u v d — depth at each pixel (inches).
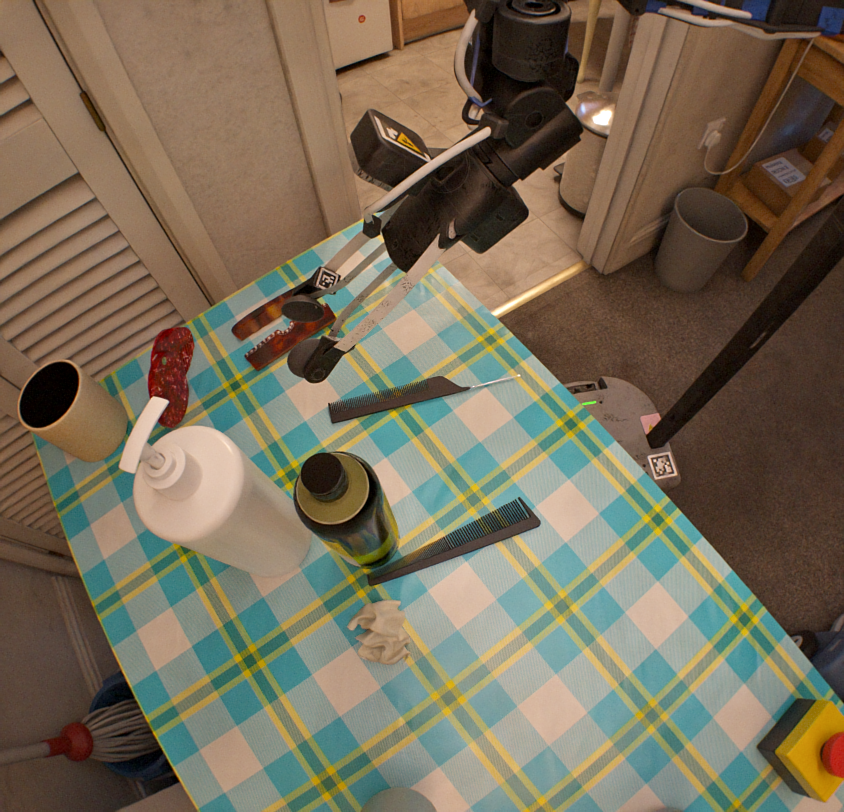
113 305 26.71
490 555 19.10
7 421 27.74
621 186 50.38
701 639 17.27
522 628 17.89
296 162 26.35
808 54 37.70
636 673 16.94
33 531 37.00
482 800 15.36
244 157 24.27
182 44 17.92
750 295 60.06
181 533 12.04
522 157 12.43
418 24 87.13
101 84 16.83
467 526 19.54
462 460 20.78
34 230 20.34
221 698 17.07
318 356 15.99
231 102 21.43
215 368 23.14
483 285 61.65
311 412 21.96
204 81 19.84
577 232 65.07
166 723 16.64
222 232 27.24
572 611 18.05
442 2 82.96
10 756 21.82
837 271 61.76
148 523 12.18
